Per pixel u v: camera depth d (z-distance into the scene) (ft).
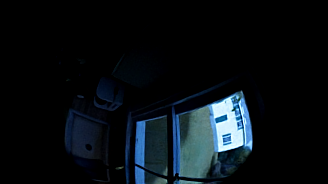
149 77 1.636
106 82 1.926
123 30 2.467
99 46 2.830
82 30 1.820
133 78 1.654
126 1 1.423
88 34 2.142
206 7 0.476
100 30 2.202
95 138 2.312
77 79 1.980
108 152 1.949
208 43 0.931
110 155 1.918
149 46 1.058
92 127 2.422
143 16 2.074
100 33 2.324
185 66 1.370
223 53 0.996
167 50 1.115
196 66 1.350
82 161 1.317
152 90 2.043
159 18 0.716
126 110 2.875
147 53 1.161
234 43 0.782
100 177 1.221
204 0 0.396
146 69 1.449
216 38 0.826
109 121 2.488
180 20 0.712
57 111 2.070
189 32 0.840
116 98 2.002
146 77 1.635
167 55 1.192
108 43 2.856
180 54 1.164
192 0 0.444
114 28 2.306
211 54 1.087
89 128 2.302
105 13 1.396
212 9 0.471
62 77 1.633
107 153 1.904
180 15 0.653
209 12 0.525
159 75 1.586
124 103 3.149
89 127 2.320
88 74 2.391
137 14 1.977
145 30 0.849
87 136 2.086
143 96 2.302
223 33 0.718
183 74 1.541
